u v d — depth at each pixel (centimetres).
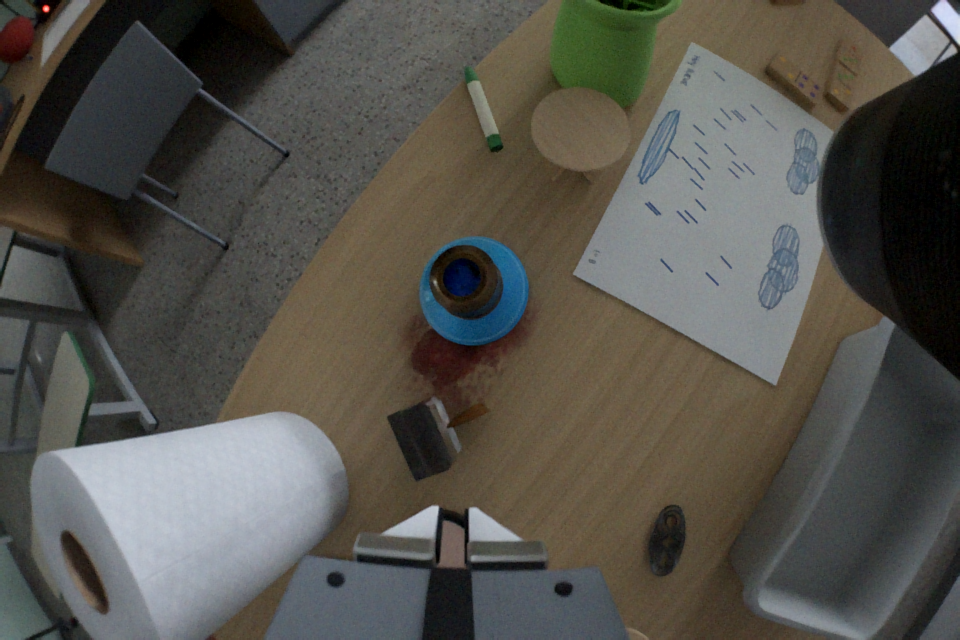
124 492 10.5
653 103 35.9
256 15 93.2
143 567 9.0
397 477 31.1
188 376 99.7
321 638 7.7
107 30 68.9
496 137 33.9
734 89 36.4
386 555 12.1
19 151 56.6
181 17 100.2
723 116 35.8
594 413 32.2
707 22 37.7
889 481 31.1
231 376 100.2
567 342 32.9
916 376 29.8
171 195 104.2
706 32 37.5
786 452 31.8
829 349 33.1
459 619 9.0
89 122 42.4
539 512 31.0
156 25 91.8
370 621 8.8
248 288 103.7
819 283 33.9
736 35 37.6
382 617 9.1
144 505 11.1
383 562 12.1
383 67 113.6
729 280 33.7
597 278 33.5
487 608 10.2
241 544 15.8
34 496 8.2
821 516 30.7
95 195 98.2
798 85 35.5
